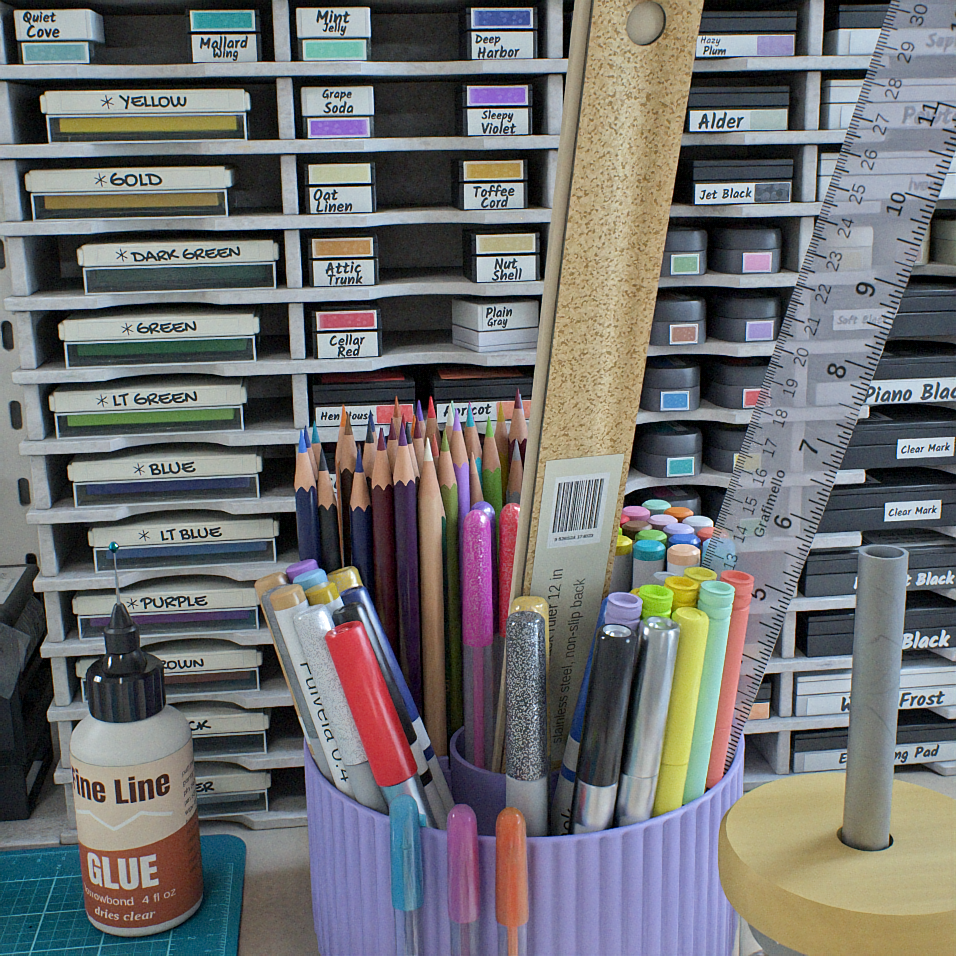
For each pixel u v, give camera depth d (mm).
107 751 478
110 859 487
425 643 458
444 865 400
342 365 534
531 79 559
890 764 224
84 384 542
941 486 586
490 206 532
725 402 569
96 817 484
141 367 534
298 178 587
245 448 552
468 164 527
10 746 572
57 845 567
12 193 505
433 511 445
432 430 481
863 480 575
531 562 404
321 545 452
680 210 547
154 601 553
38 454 527
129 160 576
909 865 221
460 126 530
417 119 587
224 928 503
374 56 578
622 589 448
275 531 555
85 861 495
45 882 536
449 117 589
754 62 525
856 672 221
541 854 394
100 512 536
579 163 342
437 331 605
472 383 546
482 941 405
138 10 545
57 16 492
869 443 576
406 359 547
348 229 595
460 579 473
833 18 533
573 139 340
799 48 539
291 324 531
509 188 531
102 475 537
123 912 492
